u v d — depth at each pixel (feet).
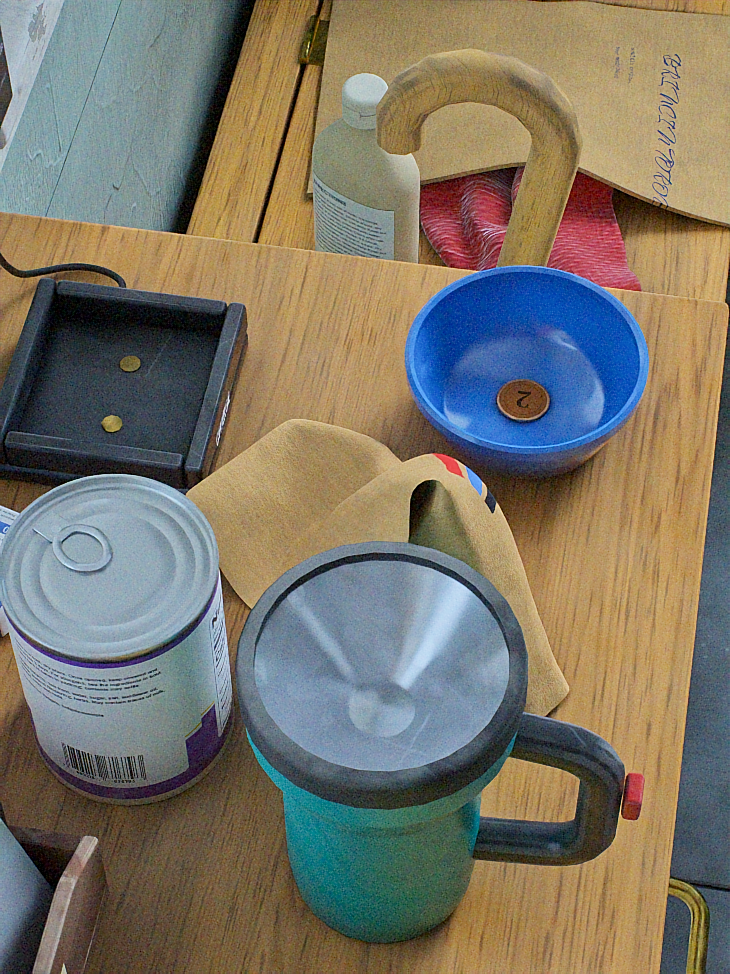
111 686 2.820
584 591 3.267
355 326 3.567
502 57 3.781
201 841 3.035
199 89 5.673
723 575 6.684
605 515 3.347
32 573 2.851
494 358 3.496
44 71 4.248
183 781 3.061
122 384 3.450
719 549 6.739
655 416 3.456
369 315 3.580
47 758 3.072
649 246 5.427
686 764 6.310
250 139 5.649
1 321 3.578
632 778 2.744
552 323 3.497
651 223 5.471
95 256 3.658
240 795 3.075
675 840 6.171
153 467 3.293
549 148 3.853
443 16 5.889
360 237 5.022
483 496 3.053
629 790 2.735
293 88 5.757
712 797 6.248
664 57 5.775
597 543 3.317
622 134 5.524
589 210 5.441
